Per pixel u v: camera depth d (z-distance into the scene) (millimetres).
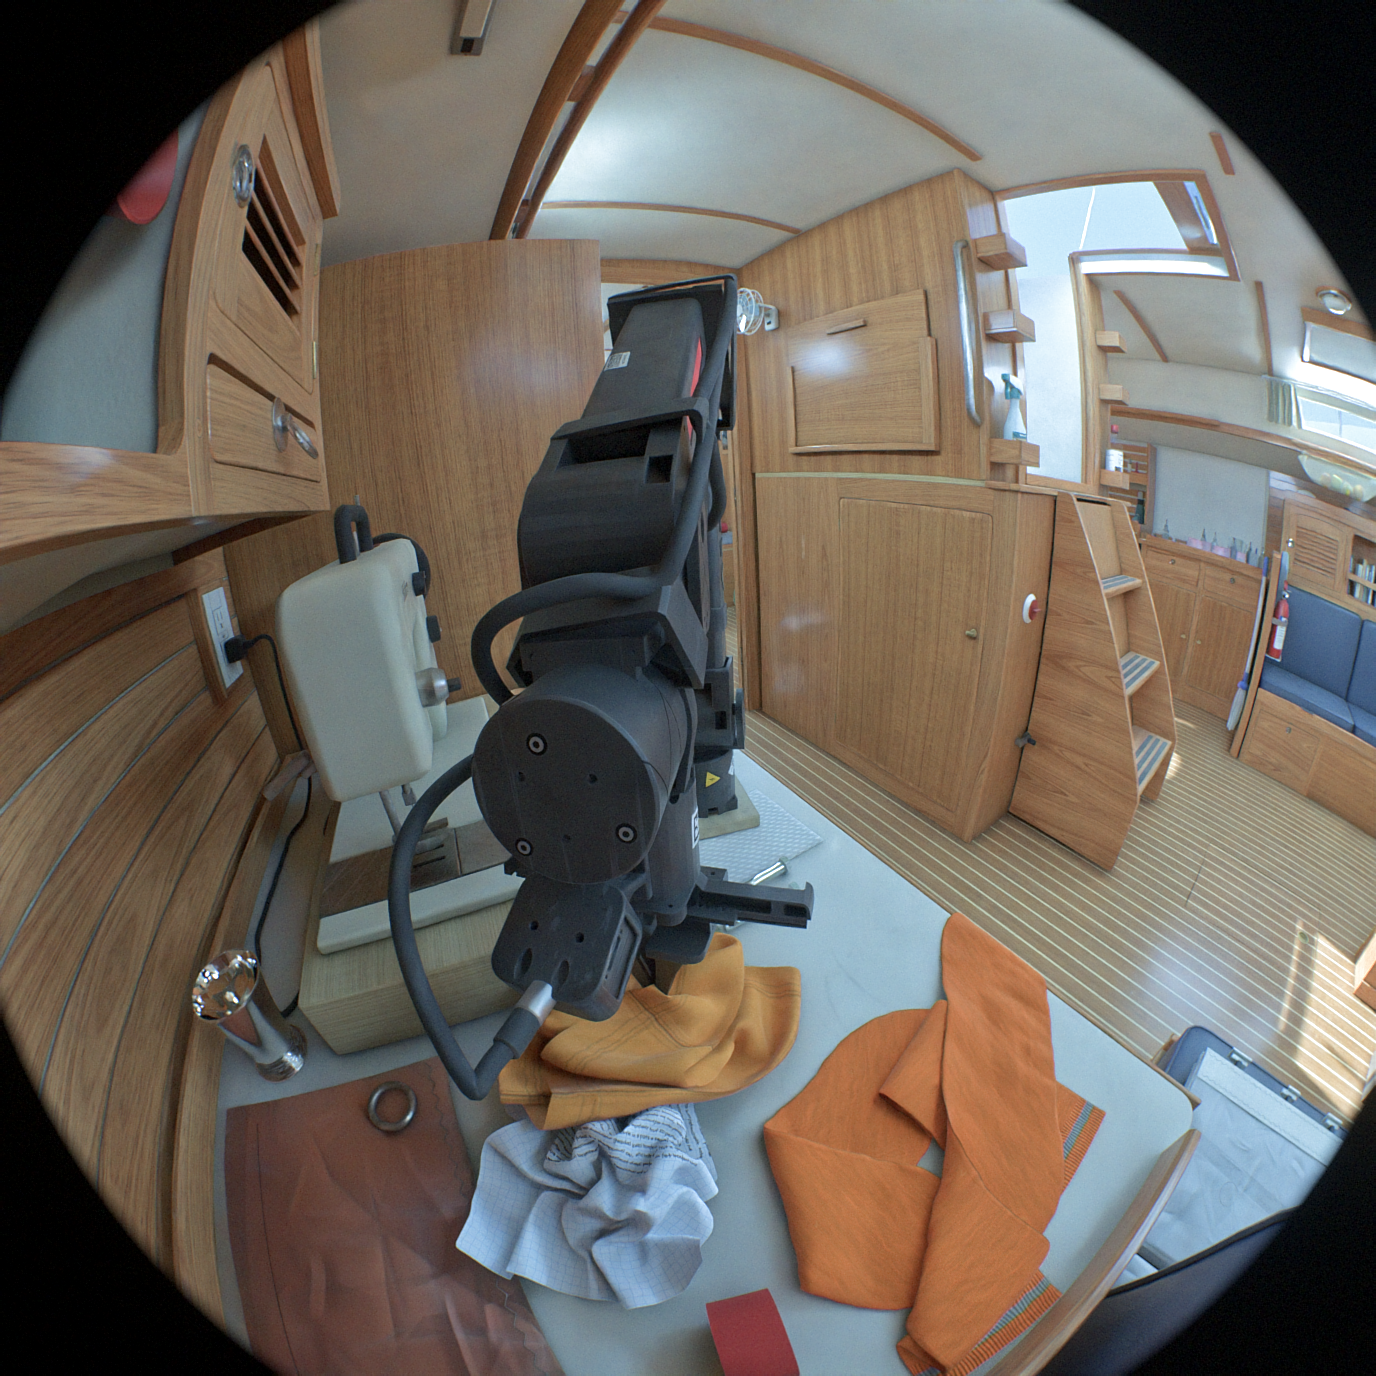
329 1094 221
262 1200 133
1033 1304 100
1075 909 1163
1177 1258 135
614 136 711
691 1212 184
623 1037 266
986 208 858
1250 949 792
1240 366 1174
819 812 512
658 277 1582
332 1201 154
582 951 168
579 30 202
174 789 311
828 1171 200
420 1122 221
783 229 1316
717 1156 223
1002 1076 232
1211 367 1380
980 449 1120
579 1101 208
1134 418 2022
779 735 2248
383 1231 149
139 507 97
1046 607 1388
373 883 325
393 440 573
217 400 155
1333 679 1200
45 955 86
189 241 83
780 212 1200
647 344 255
